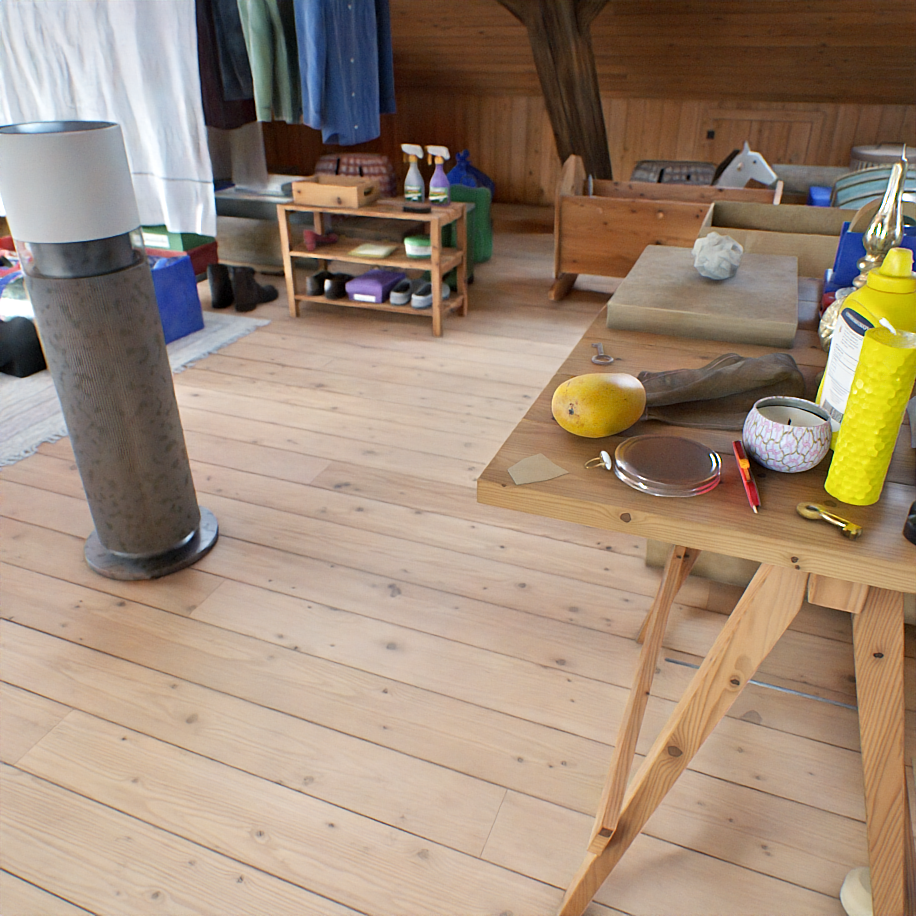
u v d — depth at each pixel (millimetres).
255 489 2156
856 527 629
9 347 2794
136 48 2964
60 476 2226
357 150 5770
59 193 1420
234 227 4132
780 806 1272
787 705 1460
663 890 1151
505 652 1589
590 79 3848
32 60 3166
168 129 3107
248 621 1678
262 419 2536
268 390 2738
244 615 1695
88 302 1522
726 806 1273
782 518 654
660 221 3175
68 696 1495
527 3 3244
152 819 1261
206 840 1228
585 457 749
